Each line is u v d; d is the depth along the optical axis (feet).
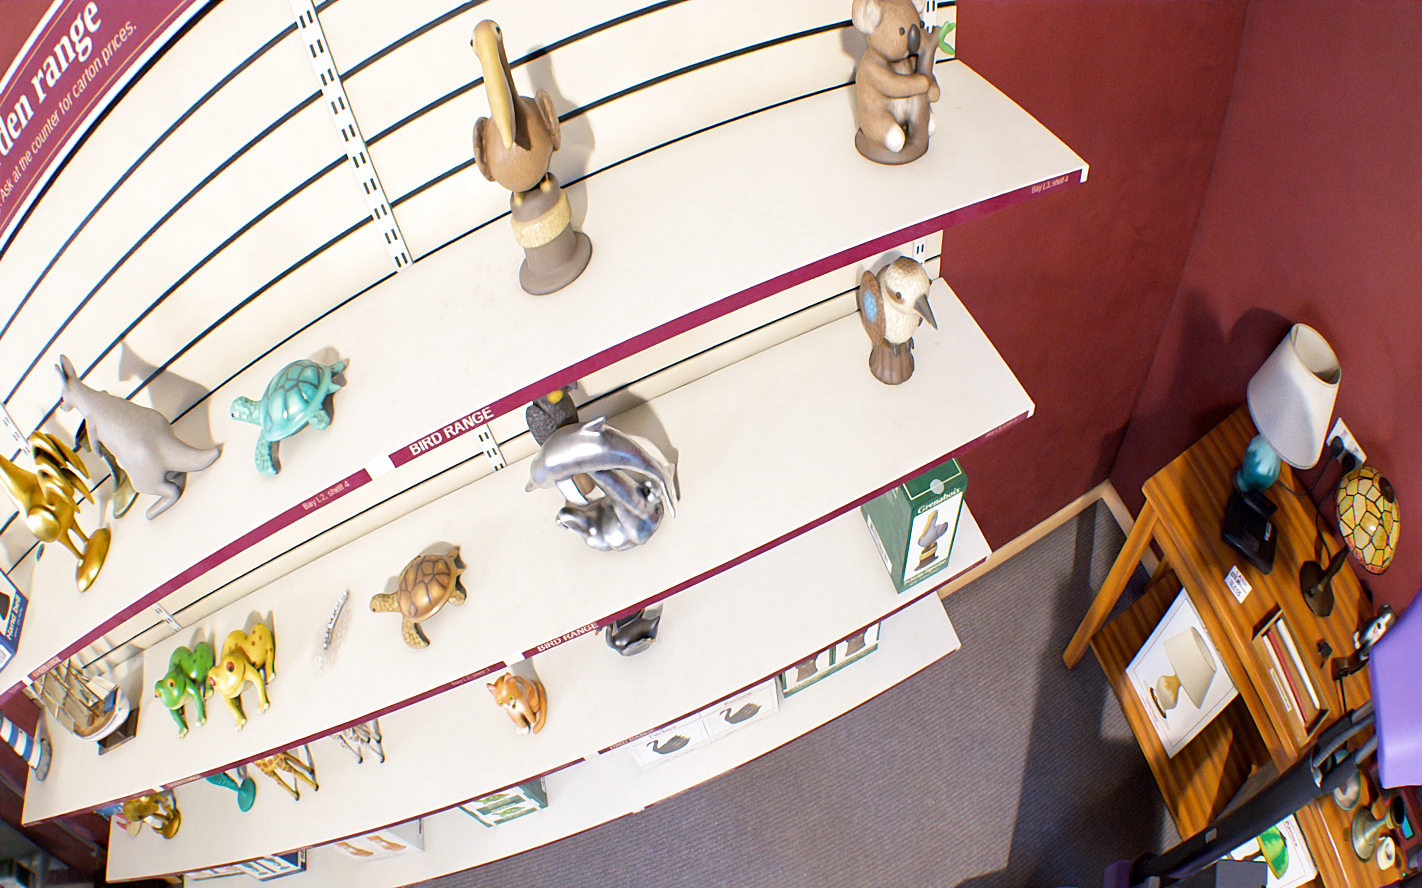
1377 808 2.000
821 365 3.273
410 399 1.889
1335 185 2.575
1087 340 4.584
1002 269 3.728
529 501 3.101
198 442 2.094
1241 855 3.315
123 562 1.775
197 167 1.737
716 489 2.942
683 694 3.609
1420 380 2.087
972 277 3.681
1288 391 2.816
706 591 3.973
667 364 3.265
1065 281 4.024
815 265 1.912
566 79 2.217
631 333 1.850
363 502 3.067
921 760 5.515
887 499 3.490
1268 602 3.106
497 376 1.860
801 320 3.394
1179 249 4.318
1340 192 2.543
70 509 1.622
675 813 5.663
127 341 1.928
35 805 2.228
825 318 3.444
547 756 3.506
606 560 2.825
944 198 1.991
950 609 6.318
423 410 1.843
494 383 1.844
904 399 3.047
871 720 5.843
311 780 3.548
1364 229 2.392
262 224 2.015
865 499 2.807
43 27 0.964
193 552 1.707
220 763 2.444
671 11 2.189
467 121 2.167
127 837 3.246
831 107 2.488
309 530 3.027
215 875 4.087
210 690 2.686
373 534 3.169
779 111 2.532
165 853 3.192
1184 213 4.046
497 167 1.705
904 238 1.960
